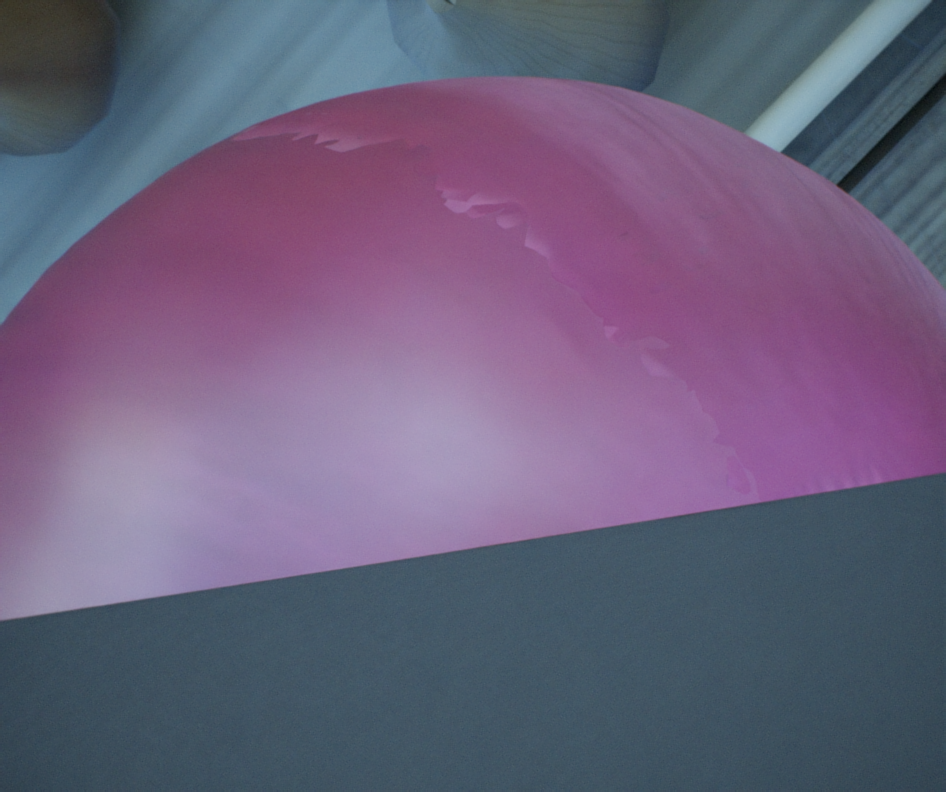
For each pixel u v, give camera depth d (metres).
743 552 0.052
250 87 0.369
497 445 0.097
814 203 0.115
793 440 0.101
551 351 0.100
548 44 0.310
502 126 0.111
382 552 0.095
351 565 0.095
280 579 0.056
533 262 0.103
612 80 0.321
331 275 0.102
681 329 0.102
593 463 0.097
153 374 0.102
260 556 0.096
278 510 0.096
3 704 0.050
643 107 0.117
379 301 0.101
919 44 0.346
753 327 0.104
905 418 0.106
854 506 0.054
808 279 0.108
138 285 0.107
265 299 0.102
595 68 0.317
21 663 0.053
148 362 0.102
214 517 0.097
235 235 0.106
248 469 0.097
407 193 0.106
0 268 0.388
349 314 0.101
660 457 0.098
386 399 0.098
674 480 0.098
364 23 0.362
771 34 0.346
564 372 0.099
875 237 0.117
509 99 0.114
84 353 0.105
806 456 0.101
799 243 0.110
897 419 0.105
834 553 0.051
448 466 0.097
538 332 0.100
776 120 0.315
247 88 0.369
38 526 0.101
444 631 0.050
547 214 0.105
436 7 0.295
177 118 0.374
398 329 0.100
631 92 0.121
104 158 0.379
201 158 0.117
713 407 0.100
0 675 0.052
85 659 0.052
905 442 0.105
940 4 0.344
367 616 0.052
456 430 0.097
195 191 0.112
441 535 0.095
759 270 0.106
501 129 0.111
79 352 0.106
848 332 0.107
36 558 0.101
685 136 0.115
